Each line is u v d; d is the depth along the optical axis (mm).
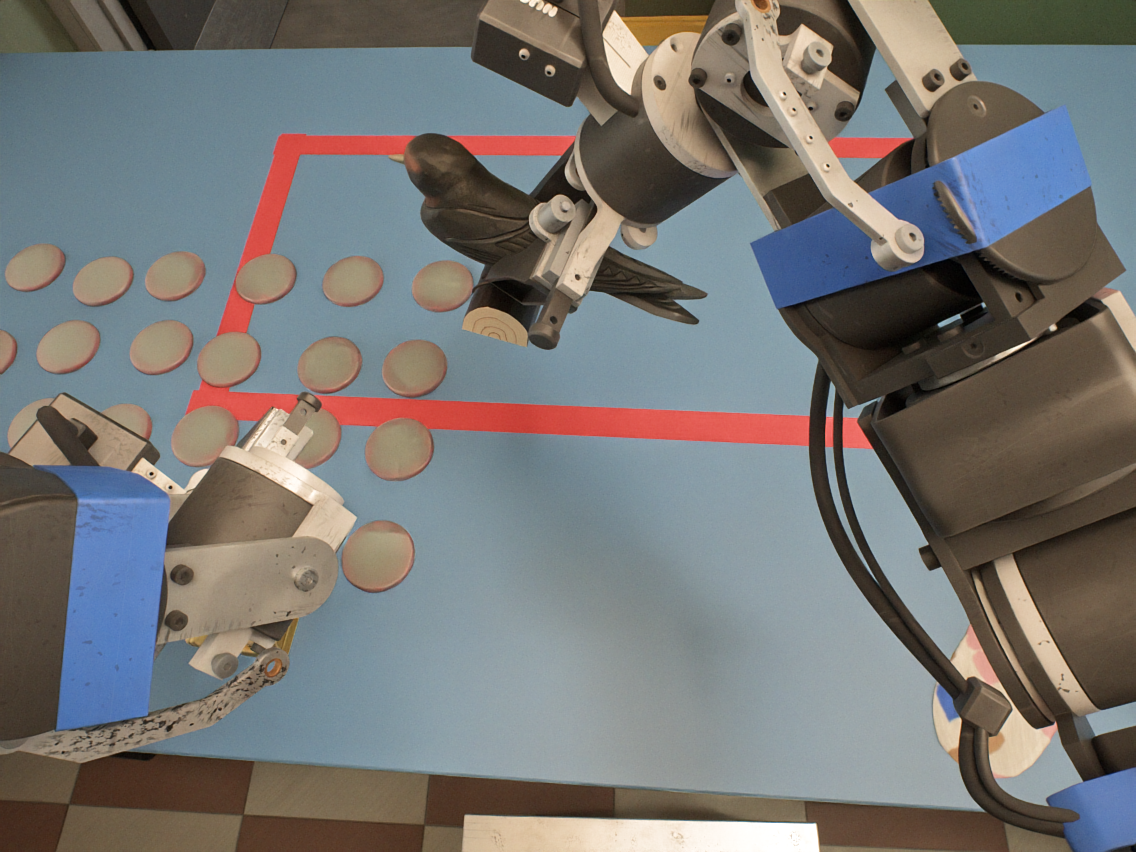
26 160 820
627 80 289
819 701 530
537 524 600
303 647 567
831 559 574
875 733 518
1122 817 204
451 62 850
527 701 541
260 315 708
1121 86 776
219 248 747
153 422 662
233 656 256
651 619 562
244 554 243
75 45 1513
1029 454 223
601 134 306
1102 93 773
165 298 718
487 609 572
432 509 611
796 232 251
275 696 552
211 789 1270
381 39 2110
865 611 555
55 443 278
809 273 254
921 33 225
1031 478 223
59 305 727
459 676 551
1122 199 711
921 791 501
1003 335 213
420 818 1233
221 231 757
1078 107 766
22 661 194
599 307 689
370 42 2107
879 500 593
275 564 253
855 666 539
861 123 773
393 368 666
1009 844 1168
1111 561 231
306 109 830
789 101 213
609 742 526
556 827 794
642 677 544
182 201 779
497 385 659
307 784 1265
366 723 540
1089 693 234
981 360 221
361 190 771
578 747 525
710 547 584
